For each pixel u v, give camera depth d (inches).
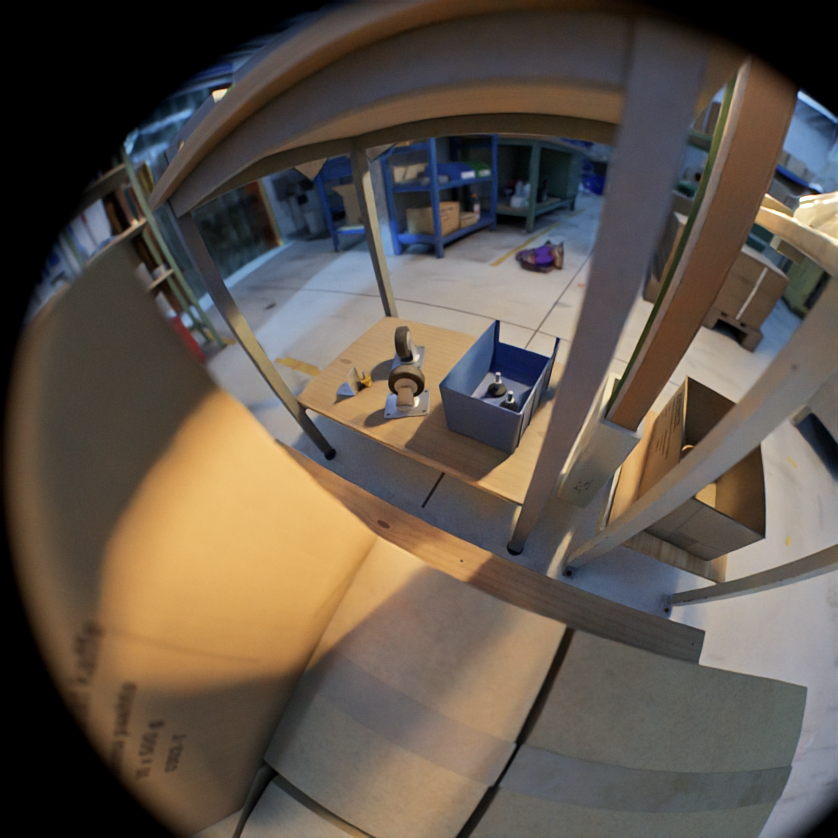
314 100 2.50
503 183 90.86
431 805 5.29
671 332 10.70
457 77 2.15
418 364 26.01
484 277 55.99
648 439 23.57
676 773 5.39
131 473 1.97
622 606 18.93
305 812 4.28
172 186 3.99
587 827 4.60
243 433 3.86
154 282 23.93
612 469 20.04
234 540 4.13
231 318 13.94
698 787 4.78
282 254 82.57
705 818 3.72
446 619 9.01
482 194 83.92
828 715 11.61
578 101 5.76
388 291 28.30
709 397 19.34
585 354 6.64
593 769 6.02
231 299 13.21
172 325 2.03
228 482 3.78
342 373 25.78
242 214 104.52
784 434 35.83
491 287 53.24
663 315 10.51
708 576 17.23
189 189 4.75
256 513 4.59
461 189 72.66
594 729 6.89
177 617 2.82
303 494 5.86
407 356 24.50
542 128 10.28
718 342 48.58
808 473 31.66
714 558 16.93
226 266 93.29
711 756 5.48
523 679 7.97
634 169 2.81
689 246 7.51
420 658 8.26
